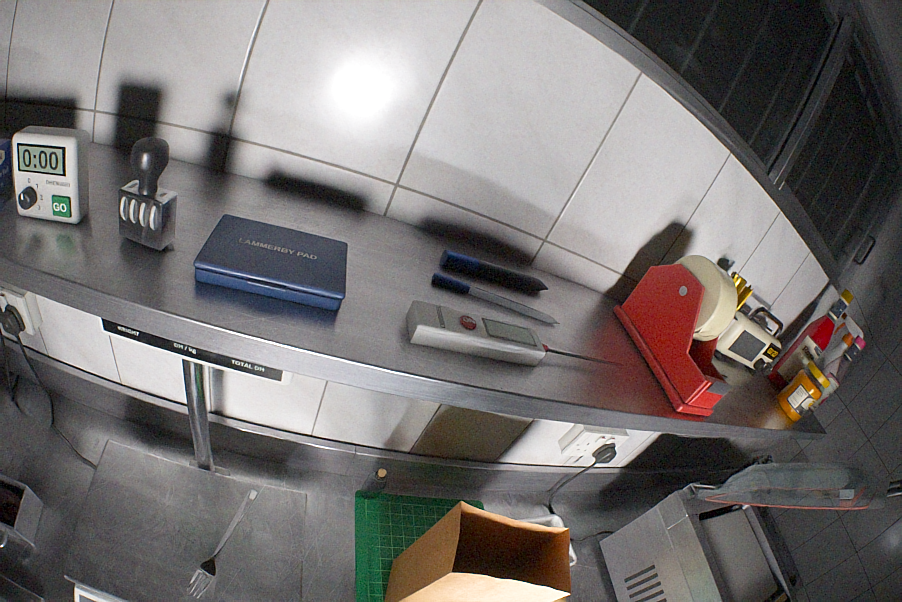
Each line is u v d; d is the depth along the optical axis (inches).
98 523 13.18
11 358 17.20
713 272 14.62
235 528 17.73
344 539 24.95
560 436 31.05
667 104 14.61
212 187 12.96
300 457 27.09
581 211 18.03
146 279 8.17
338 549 24.11
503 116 14.76
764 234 20.10
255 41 11.25
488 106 14.42
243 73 11.98
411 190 16.46
